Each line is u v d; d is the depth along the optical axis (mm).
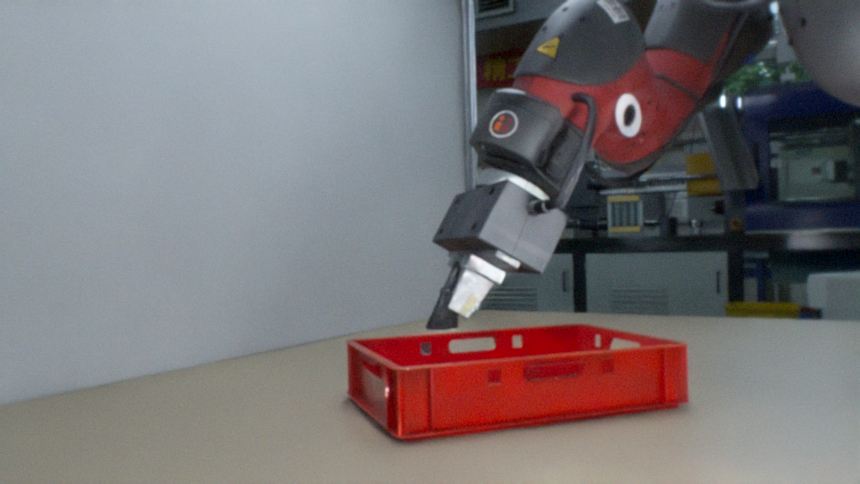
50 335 976
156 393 971
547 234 513
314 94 1493
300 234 1441
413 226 1830
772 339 1348
